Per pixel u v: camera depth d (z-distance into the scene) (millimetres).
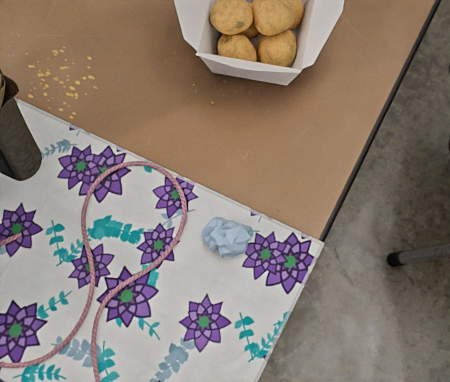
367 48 1131
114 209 1054
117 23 1143
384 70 1120
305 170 1073
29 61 1124
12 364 984
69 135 1087
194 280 1024
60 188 1063
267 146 1084
